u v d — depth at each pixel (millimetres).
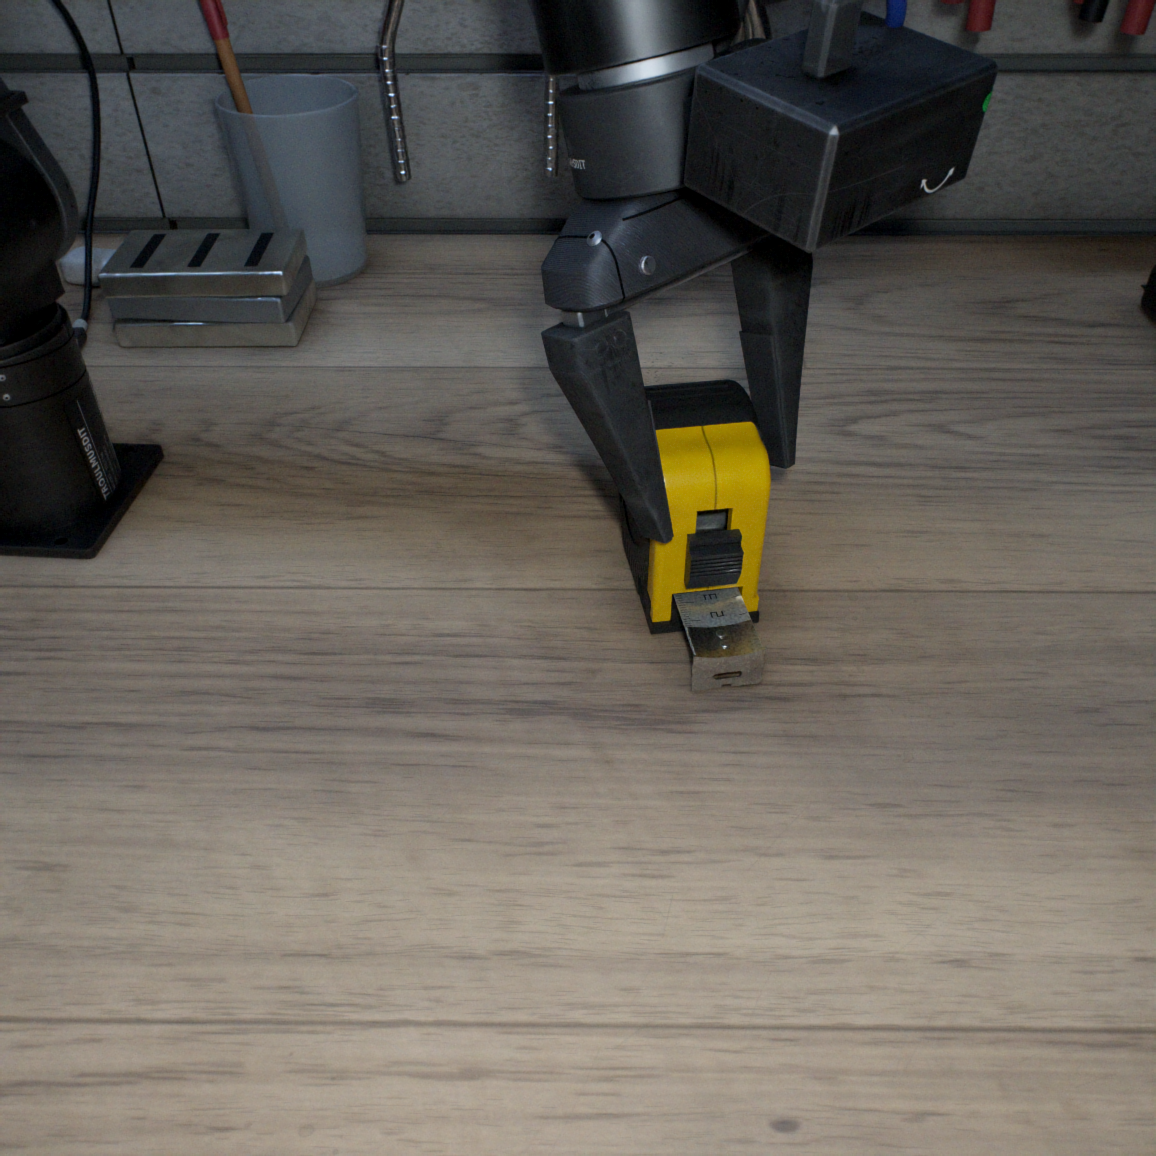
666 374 565
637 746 367
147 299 573
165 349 588
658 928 313
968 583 433
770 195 265
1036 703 382
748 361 390
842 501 477
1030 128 663
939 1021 291
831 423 527
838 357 579
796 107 248
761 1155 265
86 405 445
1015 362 574
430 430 523
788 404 391
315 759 363
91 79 610
